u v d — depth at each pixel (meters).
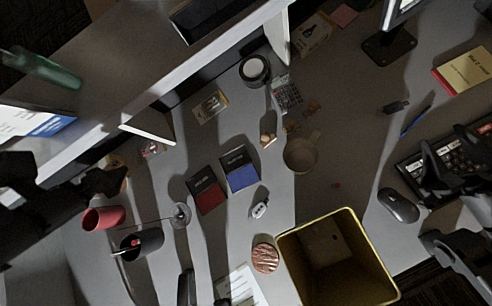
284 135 0.611
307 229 0.538
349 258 0.496
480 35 0.536
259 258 0.547
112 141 0.733
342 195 0.537
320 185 0.556
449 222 0.470
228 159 0.637
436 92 0.533
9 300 0.549
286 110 0.613
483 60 0.515
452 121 0.511
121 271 0.649
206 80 0.712
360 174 0.537
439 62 0.547
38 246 0.665
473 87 0.515
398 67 0.571
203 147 0.670
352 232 0.439
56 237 0.722
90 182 0.295
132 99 0.418
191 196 0.644
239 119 0.659
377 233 0.500
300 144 0.544
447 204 0.469
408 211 0.462
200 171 0.651
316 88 0.617
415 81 0.552
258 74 0.623
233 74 0.702
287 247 0.446
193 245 0.609
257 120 0.643
